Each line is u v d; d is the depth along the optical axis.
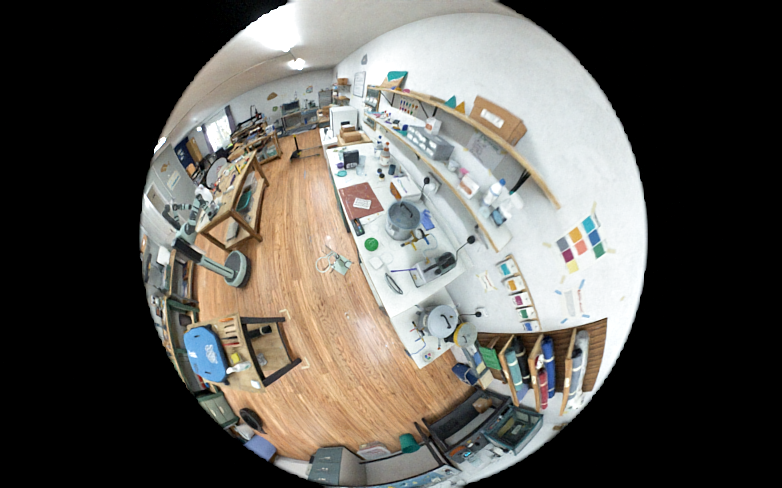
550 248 0.331
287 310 1.165
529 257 0.447
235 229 1.127
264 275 1.261
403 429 0.561
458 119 0.527
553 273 0.320
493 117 0.270
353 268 1.613
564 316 0.226
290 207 1.832
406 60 0.476
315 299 1.331
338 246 1.707
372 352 1.168
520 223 0.464
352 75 1.247
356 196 0.985
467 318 1.011
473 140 0.523
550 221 0.314
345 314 1.332
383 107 1.047
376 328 1.322
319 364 0.952
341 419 0.560
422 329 0.879
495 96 0.280
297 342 1.014
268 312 1.064
